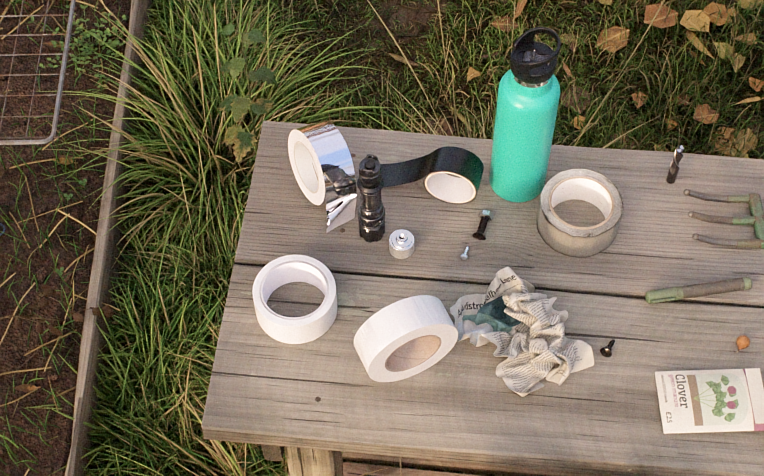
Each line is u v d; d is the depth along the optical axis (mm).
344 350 1536
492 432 1478
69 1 2637
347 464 1949
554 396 1502
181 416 2106
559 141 2560
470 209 1645
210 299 2292
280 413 1493
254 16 2746
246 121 2582
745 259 1603
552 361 1494
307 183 1638
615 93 2627
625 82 2645
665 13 2700
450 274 1594
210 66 2556
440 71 2672
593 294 1589
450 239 1621
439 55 2661
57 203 2362
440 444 1471
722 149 2536
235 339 1545
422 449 1473
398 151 1695
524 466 1485
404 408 1495
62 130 2464
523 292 1535
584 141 2556
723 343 1539
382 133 1711
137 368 2265
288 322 1505
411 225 1632
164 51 2654
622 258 1605
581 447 1468
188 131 2526
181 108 2460
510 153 1565
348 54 2693
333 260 1605
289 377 1518
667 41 2698
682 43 2703
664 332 1548
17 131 2464
